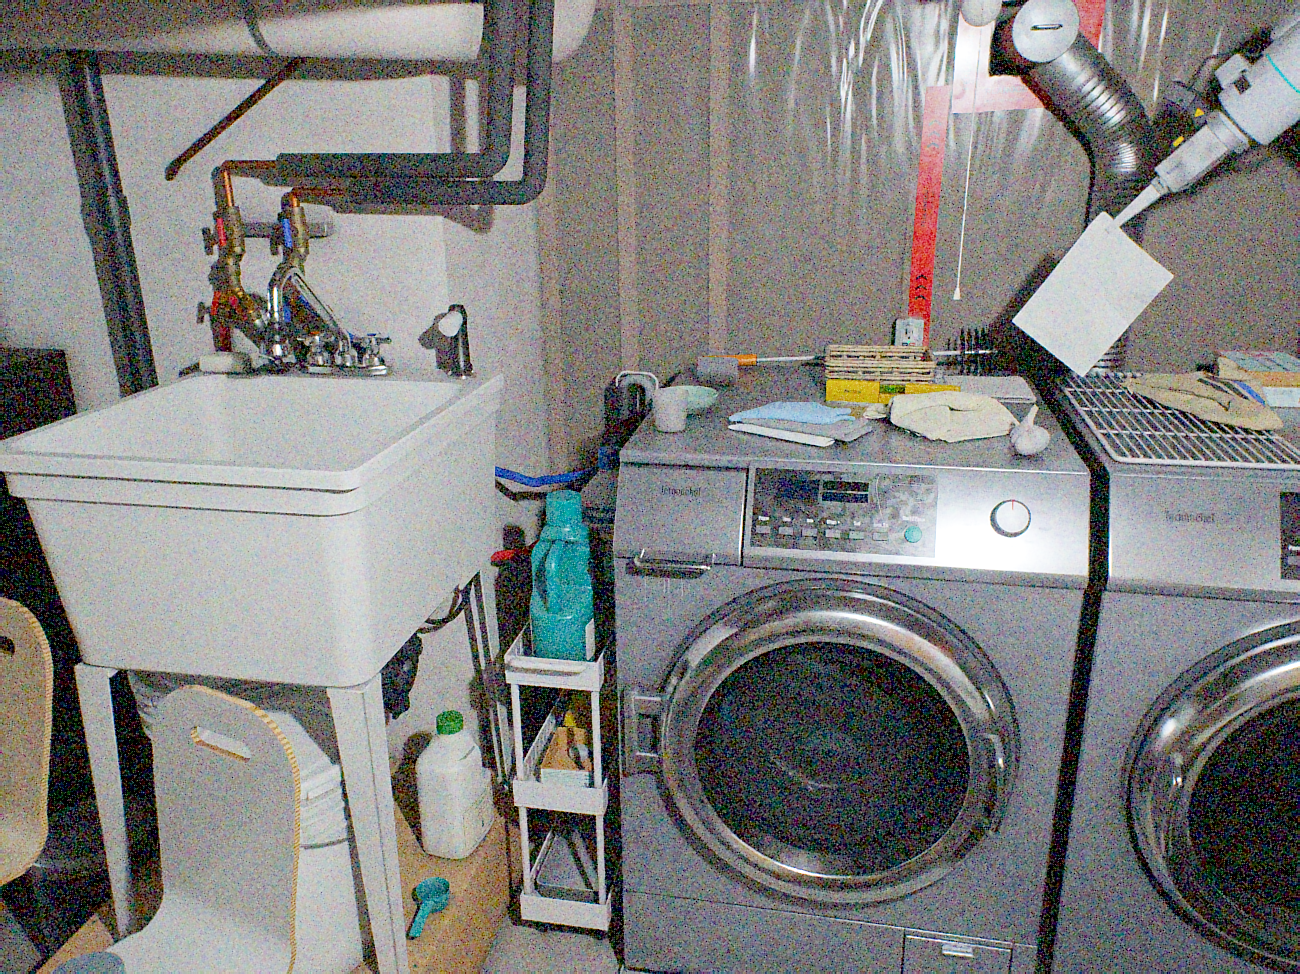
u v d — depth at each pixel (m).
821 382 1.994
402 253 1.791
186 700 1.348
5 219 1.920
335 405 1.753
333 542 1.329
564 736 1.975
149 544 1.383
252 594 1.384
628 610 1.617
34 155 1.867
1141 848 1.543
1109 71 1.857
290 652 1.411
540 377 2.349
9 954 1.964
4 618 1.500
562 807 1.817
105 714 1.519
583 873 2.015
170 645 1.448
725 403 1.852
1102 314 1.667
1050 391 1.927
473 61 1.603
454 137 1.793
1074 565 1.445
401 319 1.831
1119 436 1.618
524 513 2.284
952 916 1.684
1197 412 1.664
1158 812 1.486
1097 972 1.664
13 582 1.893
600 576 1.805
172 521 1.360
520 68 2.111
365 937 1.627
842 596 1.501
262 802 1.304
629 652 1.641
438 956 1.686
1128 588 1.435
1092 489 1.554
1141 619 1.460
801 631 1.497
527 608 2.343
